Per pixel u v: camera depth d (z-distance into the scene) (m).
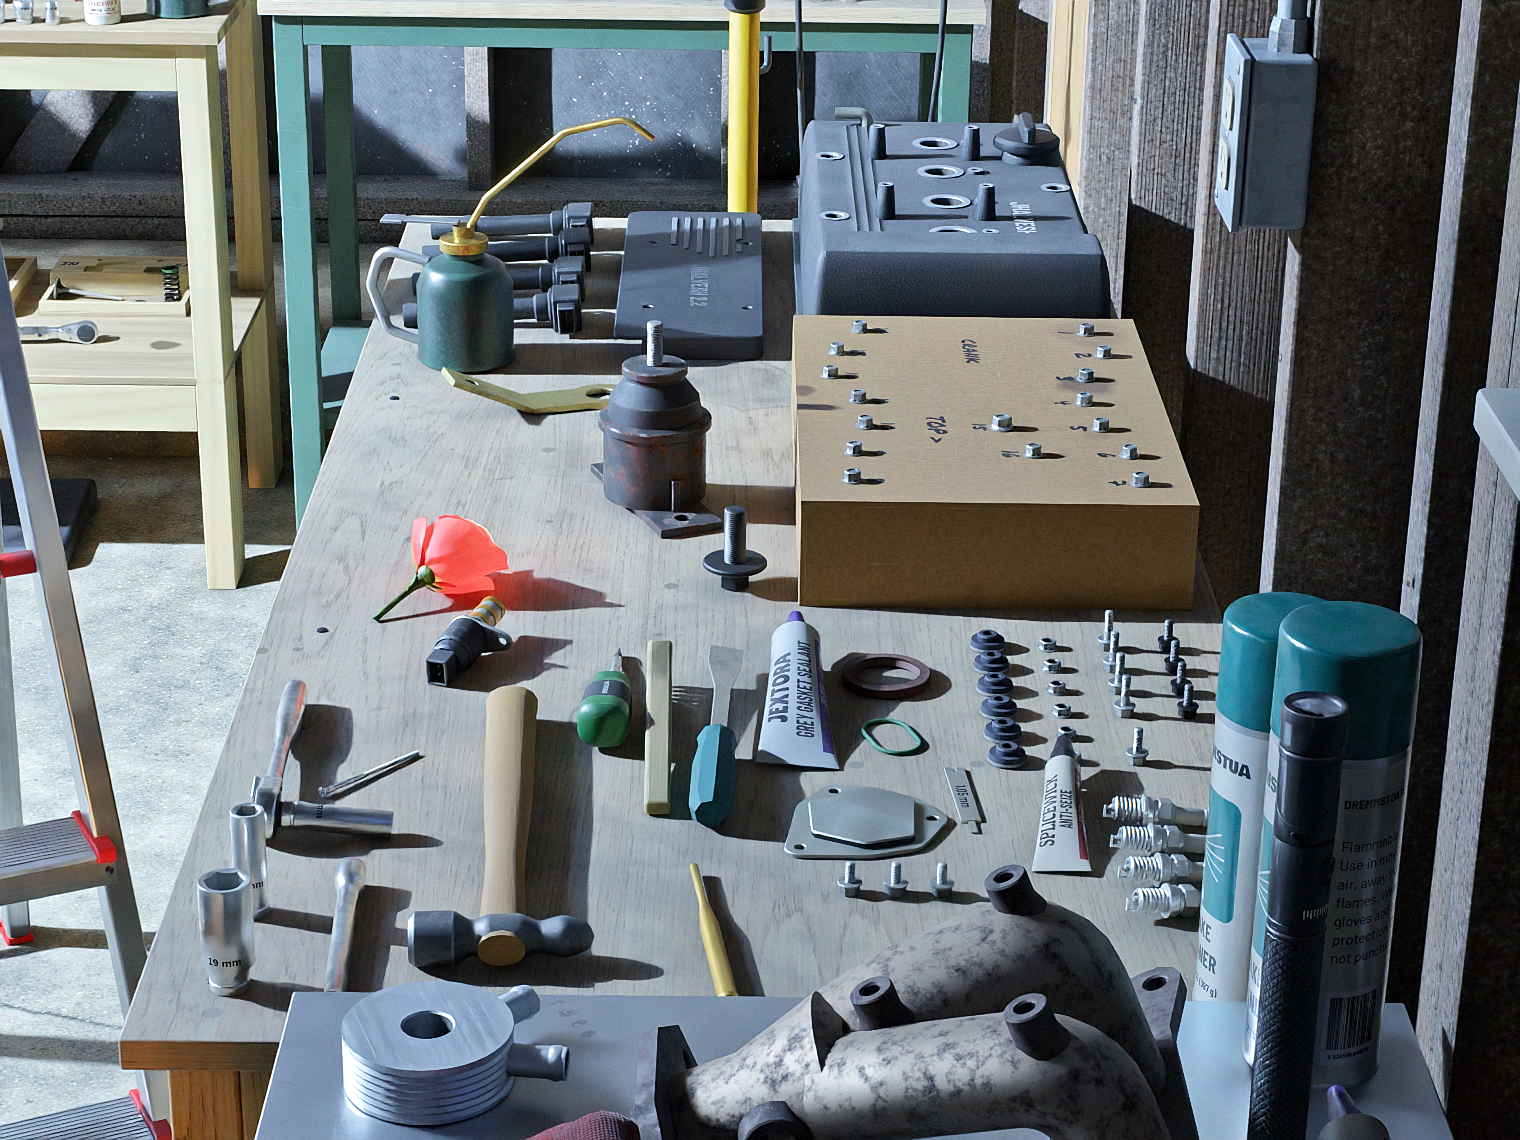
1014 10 4.359
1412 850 1.673
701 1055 1.487
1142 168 2.775
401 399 2.506
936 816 1.842
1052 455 2.189
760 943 1.706
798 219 2.942
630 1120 1.401
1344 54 1.912
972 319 2.467
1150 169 2.775
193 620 4.066
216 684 3.886
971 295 2.487
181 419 4.067
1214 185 2.363
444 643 2.012
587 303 2.742
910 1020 1.342
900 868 1.753
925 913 1.740
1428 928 1.574
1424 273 1.967
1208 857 1.615
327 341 4.370
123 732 3.756
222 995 1.646
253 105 4.282
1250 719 1.563
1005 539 2.115
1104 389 2.319
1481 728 1.466
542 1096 1.452
